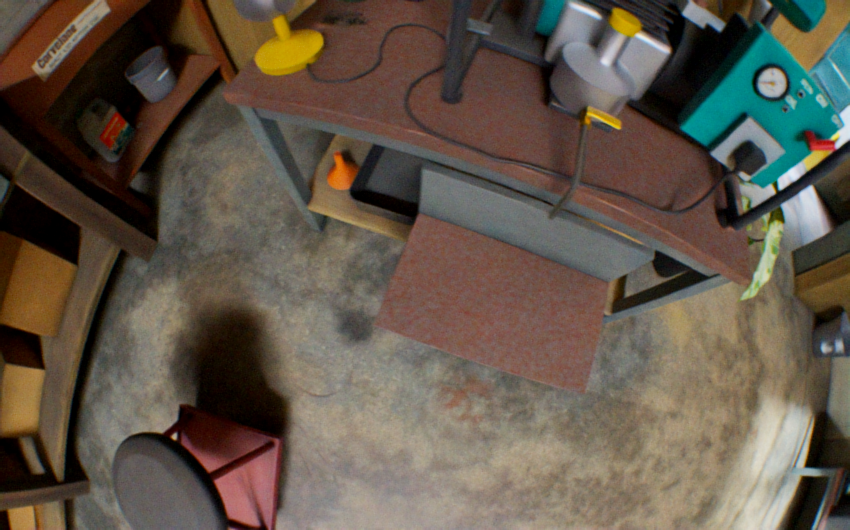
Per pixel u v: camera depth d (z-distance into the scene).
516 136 0.433
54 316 0.670
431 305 0.583
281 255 1.014
